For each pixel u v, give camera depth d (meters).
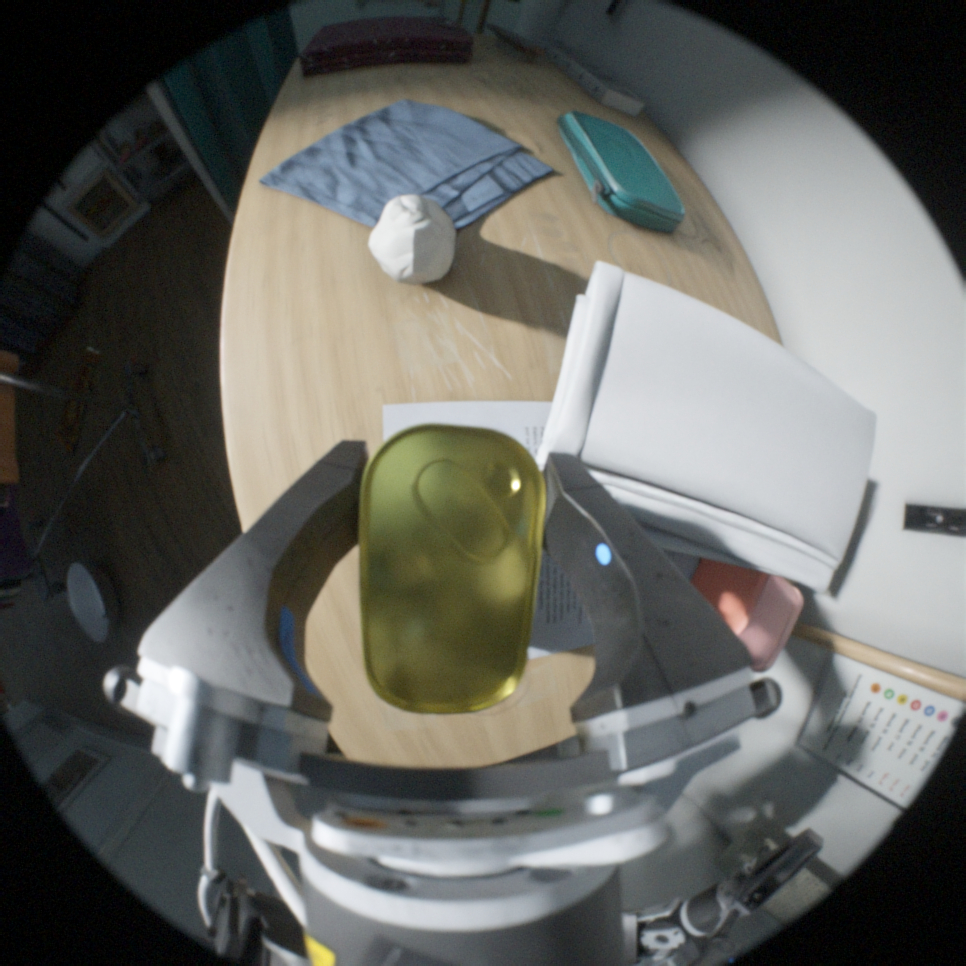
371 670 0.093
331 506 0.076
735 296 0.224
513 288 0.178
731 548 0.136
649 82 0.141
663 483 0.125
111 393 0.694
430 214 0.122
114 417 0.711
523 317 0.180
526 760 0.881
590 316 0.112
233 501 0.880
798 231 0.145
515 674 0.103
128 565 0.760
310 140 0.133
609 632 0.071
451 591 0.097
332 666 0.167
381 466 0.091
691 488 0.121
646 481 0.130
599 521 0.079
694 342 0.107
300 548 0.067
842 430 0.095
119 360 0.690
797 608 0.153
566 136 0.170
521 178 0.171
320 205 0.146
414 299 0.166
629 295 0.107
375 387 0.166
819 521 0.106
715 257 0.218
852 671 0.166
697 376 0.112
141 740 0.687
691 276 0.209
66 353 0.538
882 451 0.144
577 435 0.123
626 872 0.334
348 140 0.137
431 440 0.093
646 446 0.119
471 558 0.096
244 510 0.153
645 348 0.114
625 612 0.066
